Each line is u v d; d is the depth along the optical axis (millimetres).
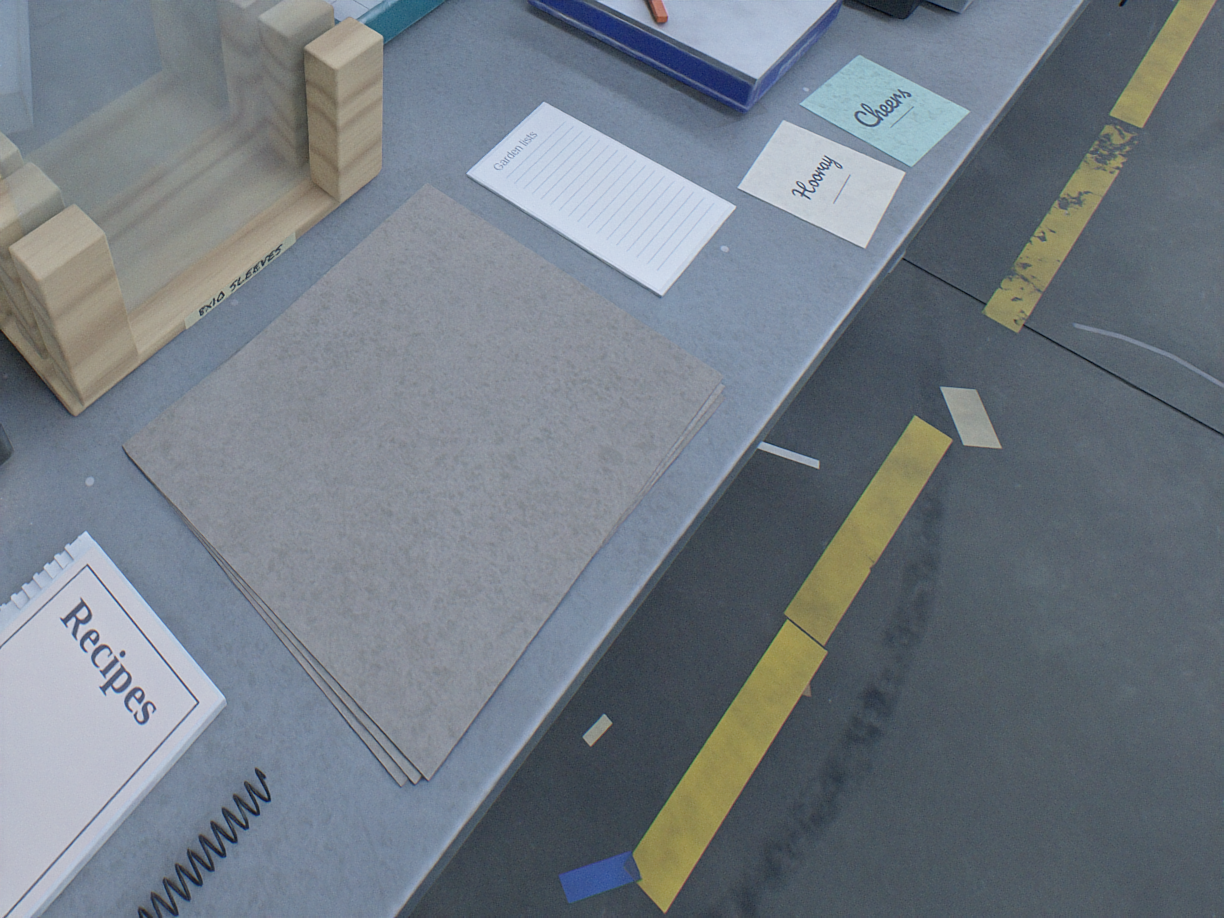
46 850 404
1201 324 1501
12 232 502
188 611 476
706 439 519
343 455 523
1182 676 1171
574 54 746
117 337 536
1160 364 1459
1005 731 1145
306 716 440
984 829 1081
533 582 470
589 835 1102
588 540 482
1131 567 1262
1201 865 1046
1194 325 1500
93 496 521
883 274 618
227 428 539
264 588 477
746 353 554
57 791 418
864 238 604
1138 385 1438
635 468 507
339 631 460
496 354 560
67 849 403
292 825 411
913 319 1543
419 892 407
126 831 414
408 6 756
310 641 458
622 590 468
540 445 519
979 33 730
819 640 1227
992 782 1111
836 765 1133
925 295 1572
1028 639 1211
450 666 446
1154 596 1236
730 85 676
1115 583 1250
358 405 544
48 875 398
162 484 519
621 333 564
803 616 1247
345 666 450
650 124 687
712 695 1192
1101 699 1161
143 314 588
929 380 1467
